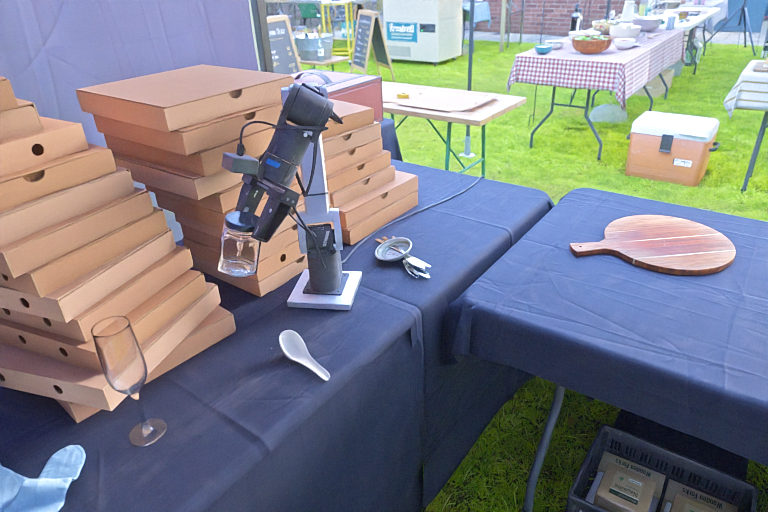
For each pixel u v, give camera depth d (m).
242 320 1.156
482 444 1.762
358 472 1.134
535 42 9.400
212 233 1.217
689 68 6.902
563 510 1.547
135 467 0.827
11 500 0.781
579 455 1.709
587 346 1.045
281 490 0.938
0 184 0.797
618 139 4.474
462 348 1.190
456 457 1.516
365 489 1.177
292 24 9.649
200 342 1.059
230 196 1.113
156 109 0.979
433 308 1.216
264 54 1.616
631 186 3.609
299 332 1.111
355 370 1.021
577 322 1.106
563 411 1.886
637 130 3.621
